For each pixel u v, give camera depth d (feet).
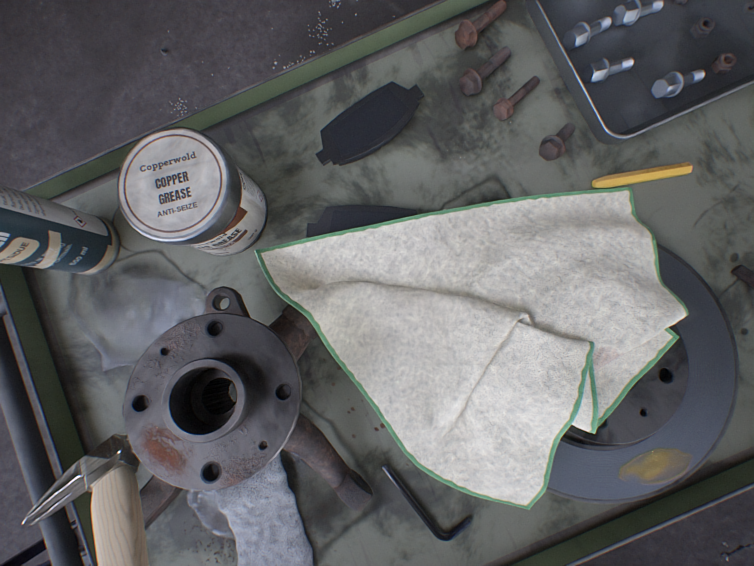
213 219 0.939
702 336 1.066
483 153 1.217
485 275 1.108
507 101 1.159
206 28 4.328
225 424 0.767
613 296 1.004
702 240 1.160
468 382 1.017
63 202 1.271
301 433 0.962
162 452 0.795
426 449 1.135
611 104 1.202
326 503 1.142
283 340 0.888
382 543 1.125
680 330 1.070
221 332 0.857
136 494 0.995
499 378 1.009
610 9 1.231
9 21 4.457
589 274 1.030
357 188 1.227
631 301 0.999
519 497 1.087
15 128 4.328
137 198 0.953
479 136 1.223
